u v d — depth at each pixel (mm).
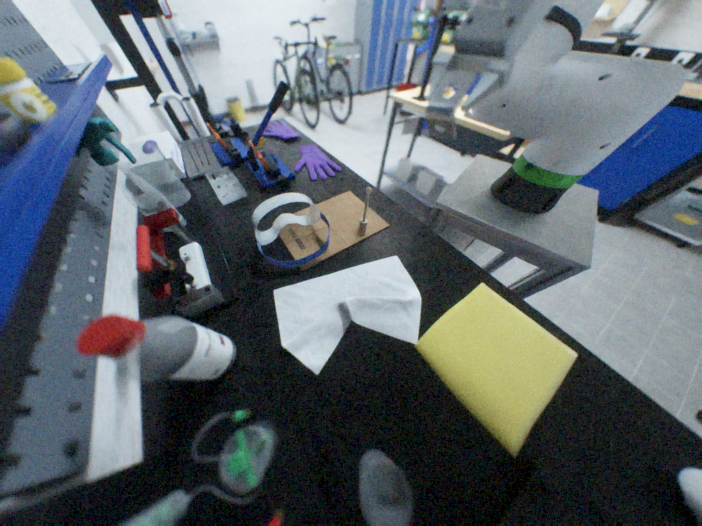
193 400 258
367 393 260
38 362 174
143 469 178
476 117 452
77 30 760
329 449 227
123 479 160
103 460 198
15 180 131
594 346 1098
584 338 1126
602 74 296
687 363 1029
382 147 2628
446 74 215
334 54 3346
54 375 180
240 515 192
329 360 285
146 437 235
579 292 1303
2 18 348
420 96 1305
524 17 166
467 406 248
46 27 534
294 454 219
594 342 1111
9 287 101
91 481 142
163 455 203
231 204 509
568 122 335
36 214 133
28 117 215
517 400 250
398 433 235
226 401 257
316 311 329
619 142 324
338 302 322
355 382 268
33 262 211
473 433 233
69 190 309
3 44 321
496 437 229
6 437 136
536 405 246
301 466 213
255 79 3276
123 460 214
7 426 139
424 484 208
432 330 306
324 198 517
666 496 196
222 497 200
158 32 2437
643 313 1204
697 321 1163
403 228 445
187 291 321
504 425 235
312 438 233
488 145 1070
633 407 242
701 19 1257
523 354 282
